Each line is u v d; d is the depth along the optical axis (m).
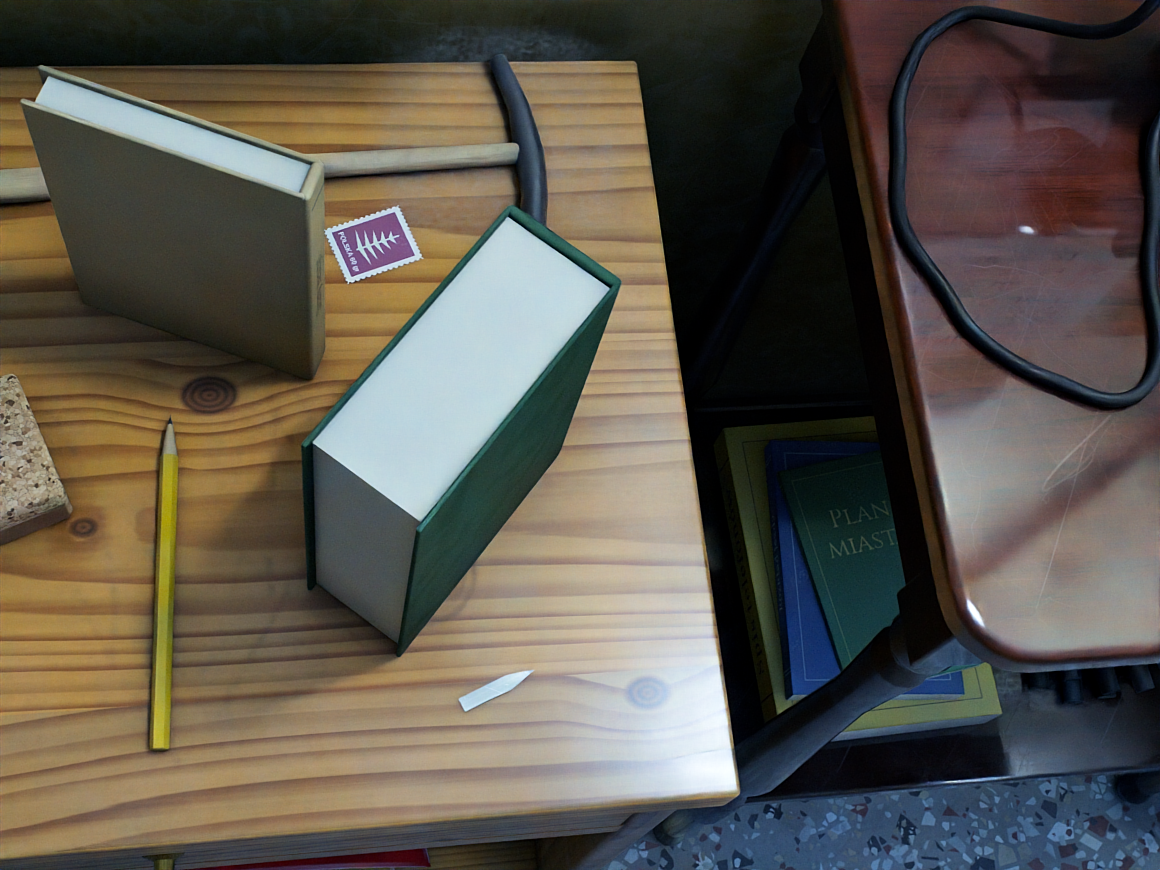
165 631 0.674
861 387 1.336
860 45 0.671
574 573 0.716
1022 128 0.666
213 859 0.771
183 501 0.705
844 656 1.113
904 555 0.719
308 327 0.681
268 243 0.622
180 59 0.818
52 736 0.660
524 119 0.786
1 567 0.683
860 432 1.206
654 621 0.713
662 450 0.744
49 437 0.707
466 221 0.775
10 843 0.642
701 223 1.039
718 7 0.824
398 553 0.582
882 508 1.159
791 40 0.858
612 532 0.726
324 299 0.688
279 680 0.681
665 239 1.055
